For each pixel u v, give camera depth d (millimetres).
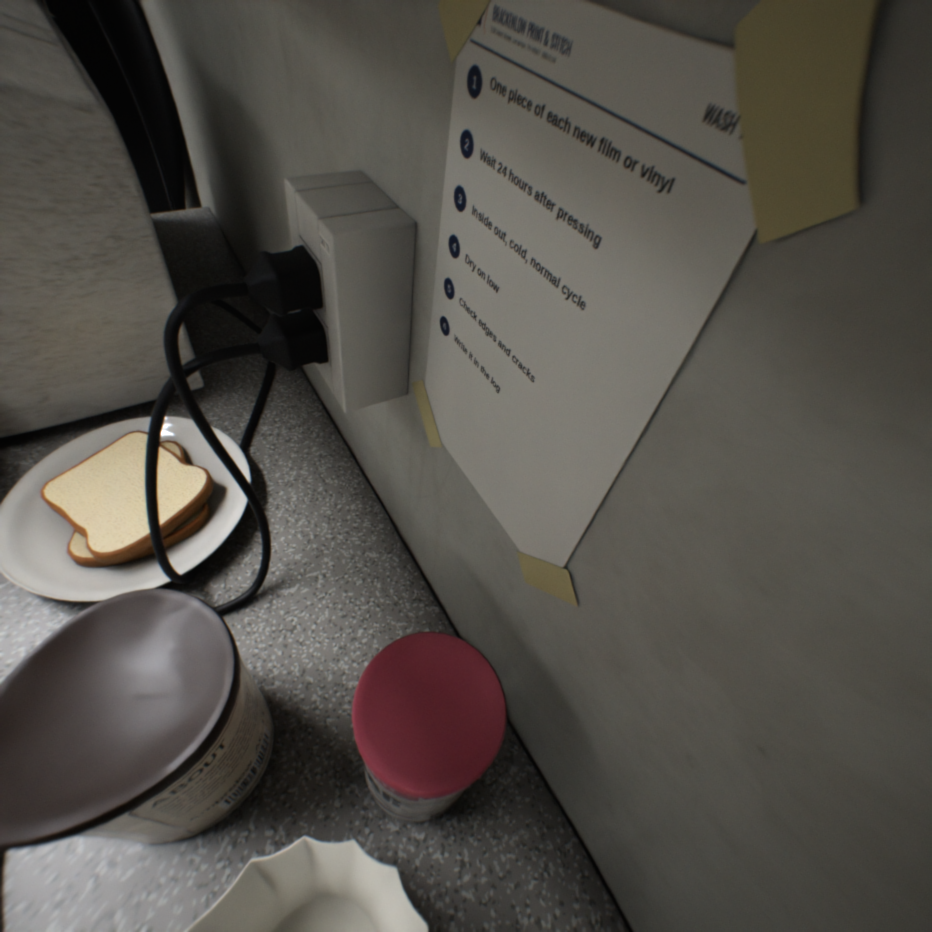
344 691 378
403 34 218
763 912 203
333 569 443
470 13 177
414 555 462
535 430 225
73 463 470
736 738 180
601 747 271
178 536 429
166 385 293
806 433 126
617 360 171
